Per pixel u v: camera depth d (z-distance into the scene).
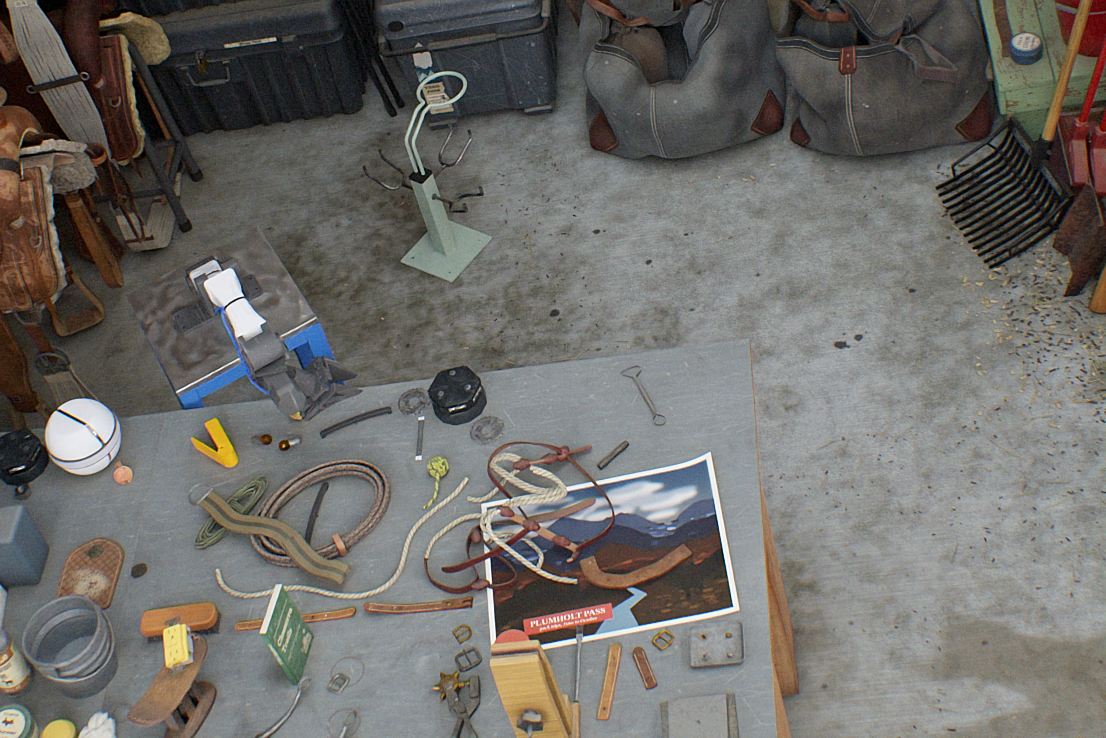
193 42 6.109
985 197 5.382
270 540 3.840
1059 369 4.939
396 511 3.851
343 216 5.979
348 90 6.238
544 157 5.963
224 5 6.114
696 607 3.531
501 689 3.215
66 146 5.169
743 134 5.724
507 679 3.199
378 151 6.162
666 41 6.084
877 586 4.603
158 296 4.415
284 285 4.346
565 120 6.064
